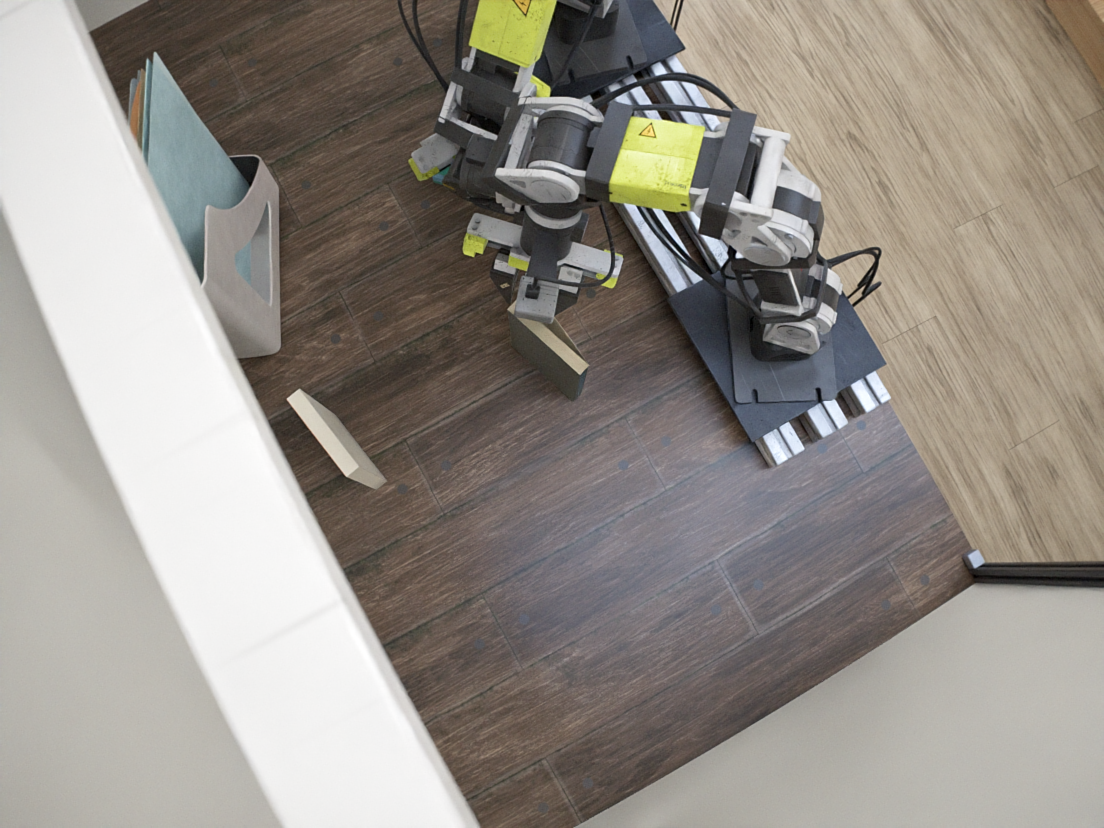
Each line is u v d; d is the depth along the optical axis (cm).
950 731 71.6
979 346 190.3
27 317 82.5
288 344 112.0
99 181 20.7
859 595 107.8
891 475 110.3
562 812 103.2
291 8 120.0
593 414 111.1
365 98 117.7
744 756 95.5
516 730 104.8
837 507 109.6
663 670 106.1
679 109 72.5
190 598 19.1
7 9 21.4
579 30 110.5
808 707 99.6
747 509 109.4
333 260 113.9
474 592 107.4
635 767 104.2
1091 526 184.1
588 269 90.9
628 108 73.8
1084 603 80.3
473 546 108.3
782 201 74.0
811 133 197.9
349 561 107.7
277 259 111.7
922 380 188.8
